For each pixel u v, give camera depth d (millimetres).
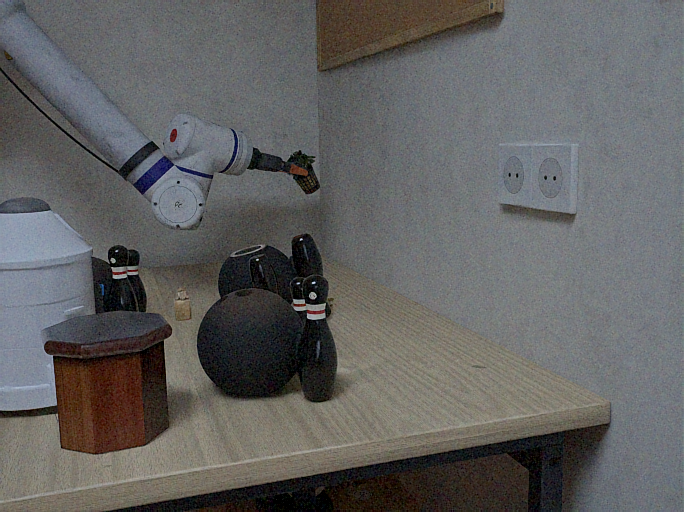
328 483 743
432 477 1309
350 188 1635
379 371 929
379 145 1445
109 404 694
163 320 754
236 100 1766
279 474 691
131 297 1084
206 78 1735
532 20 910
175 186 1328
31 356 786
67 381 694
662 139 713
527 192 929
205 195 1443
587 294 843
